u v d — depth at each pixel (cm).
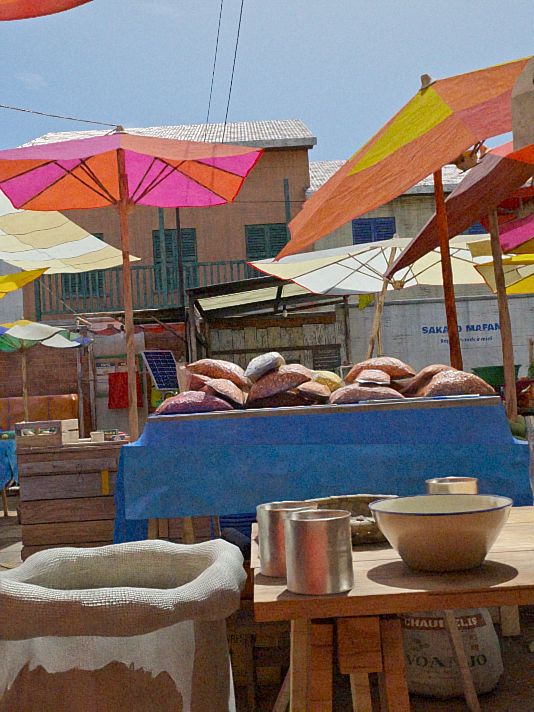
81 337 992.3
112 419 1187.8
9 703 100.5
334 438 232.8
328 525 85.7
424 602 84.2
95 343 1193.3
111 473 465.4
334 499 136.9
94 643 96.7
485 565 94.6
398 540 92.6
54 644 96.8
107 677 96.4
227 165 463.4
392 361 280.2
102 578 124.1
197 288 887.4
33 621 93.1
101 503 464.4
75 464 463.2
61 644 96.7
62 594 94.0
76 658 96.5
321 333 1193.5
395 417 234.5
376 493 229.6
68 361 1191.4
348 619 84.8
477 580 87.4
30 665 98.8
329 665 87.0
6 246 717.5
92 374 1178.5
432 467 230.9
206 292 926.1
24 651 100.2
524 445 232.3
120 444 467.5
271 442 232.4
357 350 1197.0
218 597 101.2
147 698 97.0
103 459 463.5
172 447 231.3
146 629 94.7
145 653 97.7
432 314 1201.0
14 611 93.6
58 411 1100.1
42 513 463.8
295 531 86.5
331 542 85.7
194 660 101.4
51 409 1099.0
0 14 177.9
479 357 1198.5
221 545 116.4
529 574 88.7
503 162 460.9
